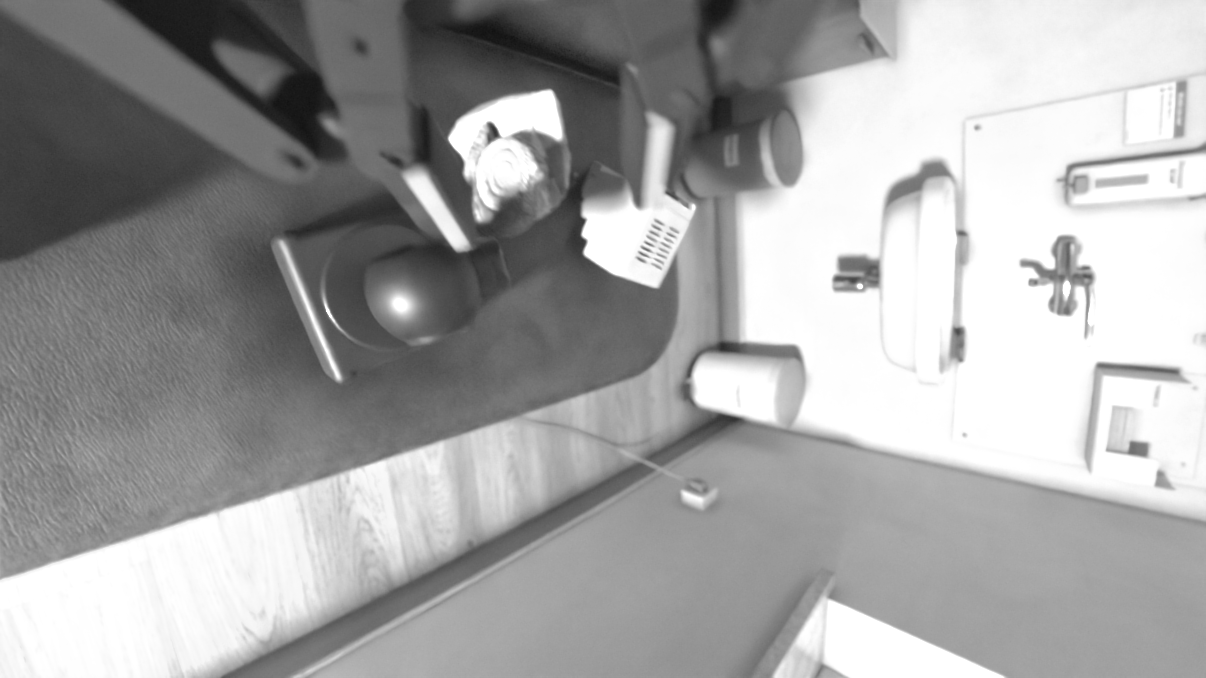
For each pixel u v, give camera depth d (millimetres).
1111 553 851
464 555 1026
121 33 52
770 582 892
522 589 919
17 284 168
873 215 1374
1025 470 1158
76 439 185
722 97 1690
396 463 909
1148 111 895
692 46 78
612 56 458
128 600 603
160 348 206
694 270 1682
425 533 960
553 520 1167
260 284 236
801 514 1130
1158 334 933
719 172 1467
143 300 200
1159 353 935
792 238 1585
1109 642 653
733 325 1804
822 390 1576
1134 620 686
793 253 1590
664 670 702
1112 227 969
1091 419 1021
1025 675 620
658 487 1338
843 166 1419
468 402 343
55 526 184
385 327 195
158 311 204
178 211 208
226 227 223
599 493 1301
